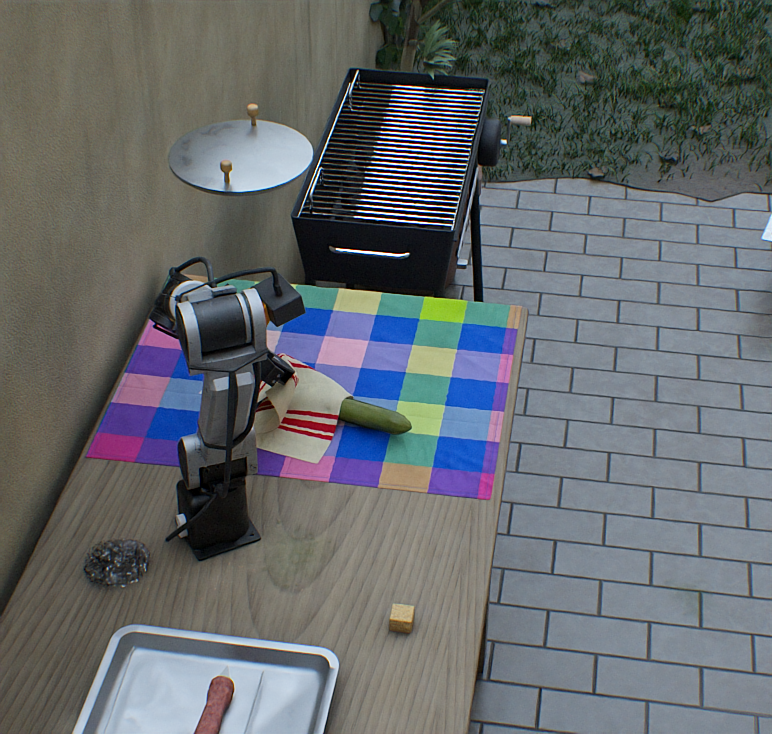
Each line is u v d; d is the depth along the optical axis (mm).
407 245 2671
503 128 4506
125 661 1803
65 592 1899
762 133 4492
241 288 2434
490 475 2078
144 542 1971
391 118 2997
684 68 4761
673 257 3962
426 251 2674
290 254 3591
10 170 1806
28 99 1841
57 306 2018
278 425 2091
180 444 1884
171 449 2118
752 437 3381
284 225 3484
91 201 2113
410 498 2041
